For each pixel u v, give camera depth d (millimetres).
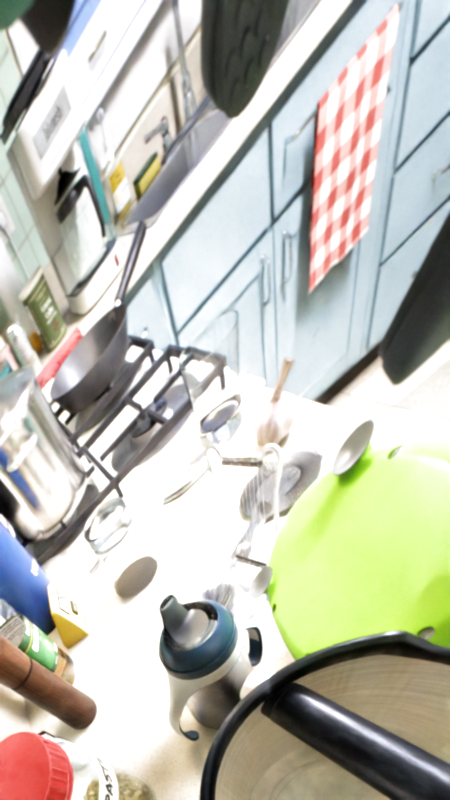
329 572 186
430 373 1245
